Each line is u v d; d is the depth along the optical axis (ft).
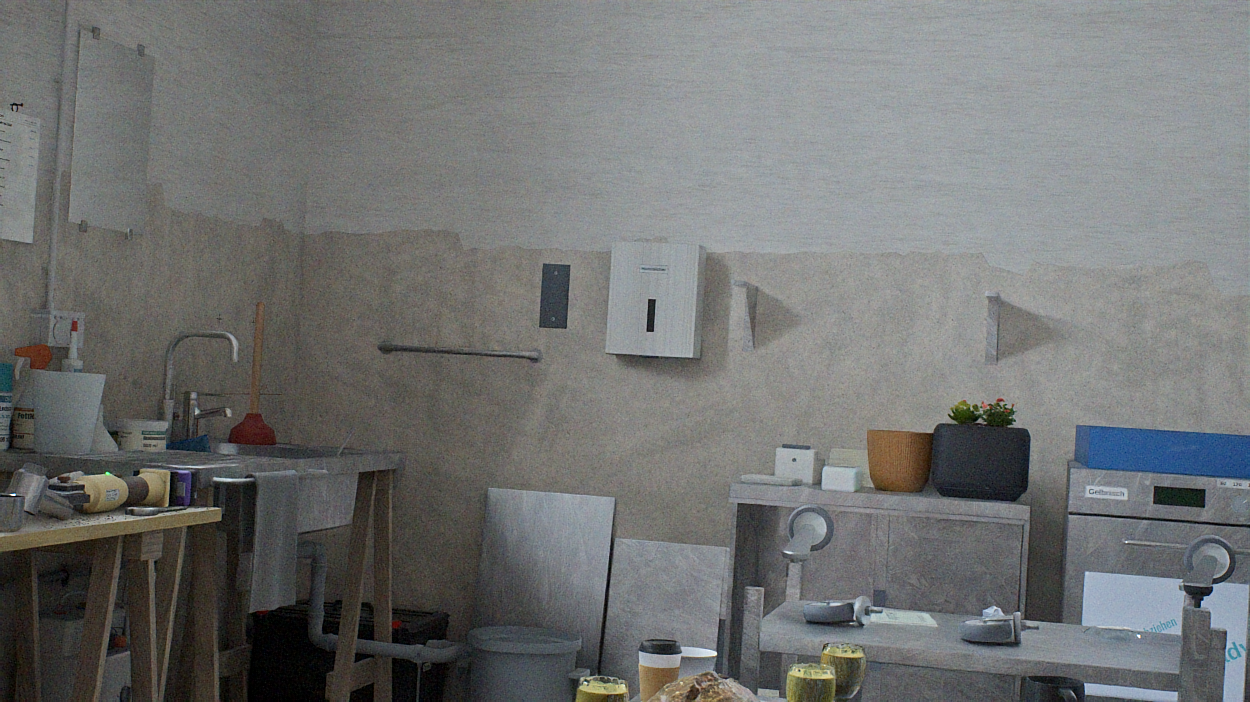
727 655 15.448
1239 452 13.725
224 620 16.900
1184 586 8.596
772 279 16.961
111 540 10.739
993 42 16.506
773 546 16.779
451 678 17.660
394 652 15.846
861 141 16.791
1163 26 16.122
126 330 14.819
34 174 13.300
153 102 15.062
